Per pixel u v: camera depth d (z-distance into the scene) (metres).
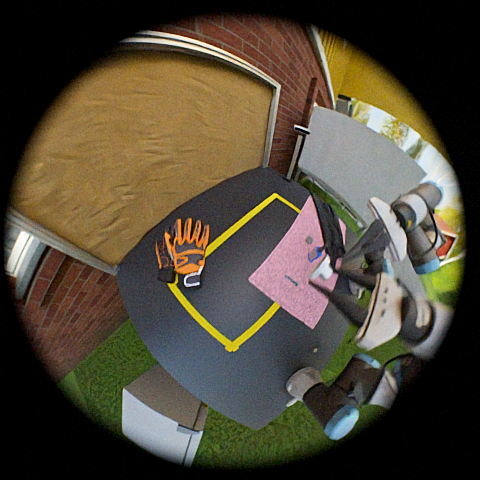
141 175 0.233
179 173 0.353
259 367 0.179
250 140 0.448
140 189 0.264
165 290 0.302
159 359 0.162
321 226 0.422
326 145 0.527
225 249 0.379
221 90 0.133
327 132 0.416
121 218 0.256
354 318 0.053
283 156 1.031
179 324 0.251
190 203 0.482
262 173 0.632
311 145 0.653
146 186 0.278
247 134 0.402
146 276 0.316
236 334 0.248
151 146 0.187
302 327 0.244
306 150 0.746
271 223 0.433
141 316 0.237
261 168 0.673
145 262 0.342
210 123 0.249
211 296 0.306
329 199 2.023
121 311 0.627
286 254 0.368
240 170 0.600
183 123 0.190
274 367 0.173
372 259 0.190
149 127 0.131
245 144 0.458
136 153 0.165
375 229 0.080
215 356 0.203
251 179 0.584
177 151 0.271
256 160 0.612
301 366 0.158
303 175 2.190
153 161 0.234
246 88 0.149
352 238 0.418
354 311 0.059
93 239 0.170
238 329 0.257
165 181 0.332
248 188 0.538
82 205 0.095
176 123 0.176
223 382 0.144
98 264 0.196
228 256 0.367
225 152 0.428
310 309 0.269
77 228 0.100
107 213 0.191
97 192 0.126
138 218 0.331
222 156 0.438
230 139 0.374
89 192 0.101
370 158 0.253
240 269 0.348
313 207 0.497
